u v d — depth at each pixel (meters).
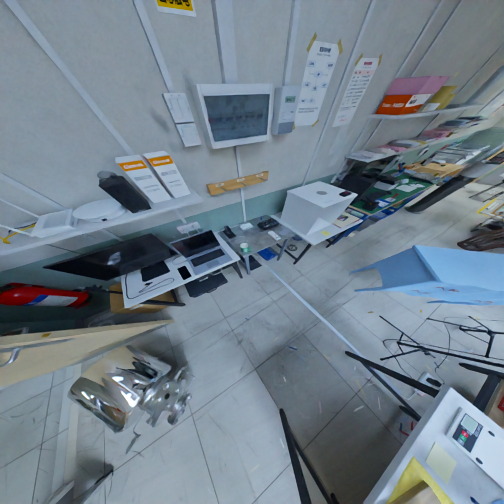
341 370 1.110
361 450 0.859
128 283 0.934
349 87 0.769
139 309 1.185
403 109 0.888
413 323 1.319
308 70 0.620
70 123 0.441
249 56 0.504
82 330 0.655
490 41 0.978
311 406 0.986
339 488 0.779
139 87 0.447
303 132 0.864
